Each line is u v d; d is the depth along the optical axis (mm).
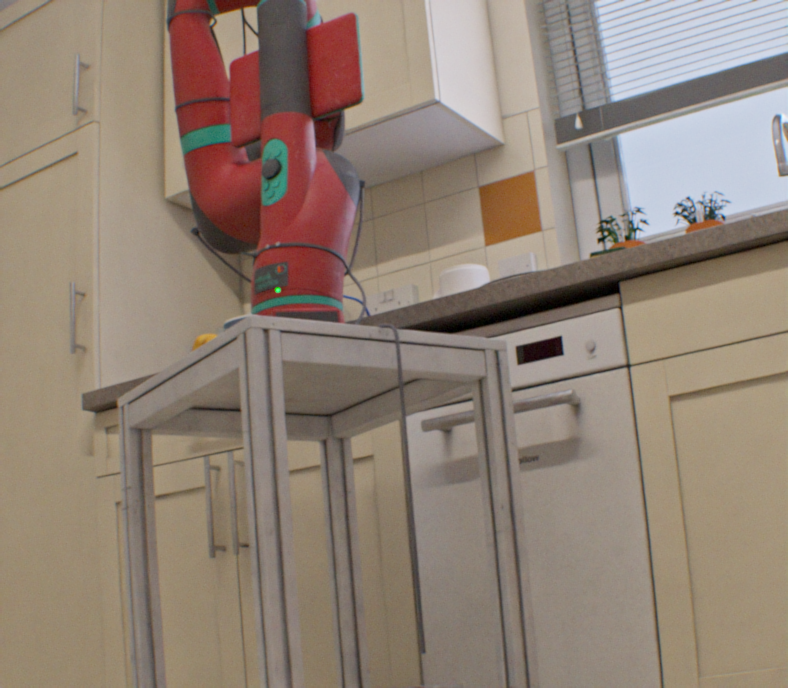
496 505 1610
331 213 1770
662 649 1846
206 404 1844
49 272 2846
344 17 1845
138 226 2909
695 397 1895
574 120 2774
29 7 3089
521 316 2164
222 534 2368
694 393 1897
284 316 1690
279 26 1845
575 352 2009
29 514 2754
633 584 1890
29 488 2767
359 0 2751
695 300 1912
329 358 1510
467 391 1727
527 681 1565
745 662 1775
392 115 2642
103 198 2818
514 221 2796
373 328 1557
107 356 2733
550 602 1964
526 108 2822
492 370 1652
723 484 1846
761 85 2535
